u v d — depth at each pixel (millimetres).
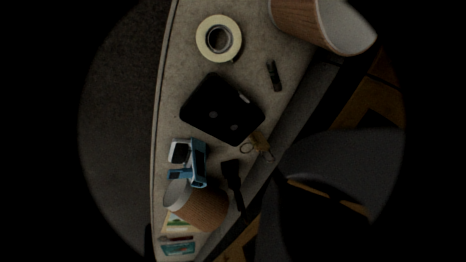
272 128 304
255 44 199
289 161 72
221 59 181
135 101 829
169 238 492
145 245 1426
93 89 707
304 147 61
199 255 673
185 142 250
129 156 1033
